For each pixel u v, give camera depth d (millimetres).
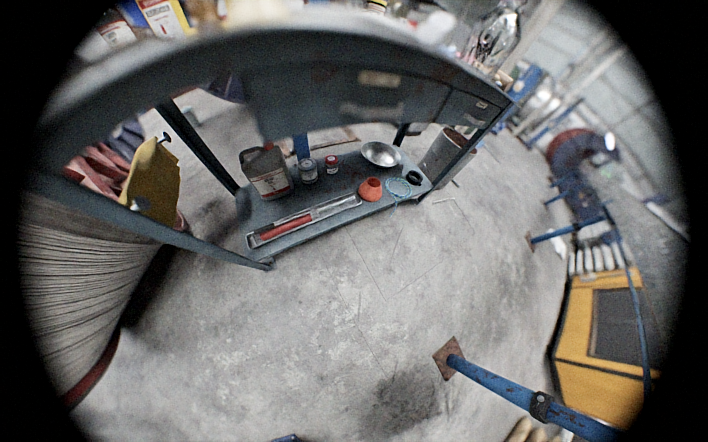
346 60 120
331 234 886
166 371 394
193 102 1484
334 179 769
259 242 591
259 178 515
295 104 154
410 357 677
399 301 793
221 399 429
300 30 73
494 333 767
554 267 1154
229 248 760
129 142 677
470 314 807
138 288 515
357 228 923
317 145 1148
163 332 479
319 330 685
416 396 583
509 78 228
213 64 65
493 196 1331
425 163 1029
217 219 810
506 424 460
